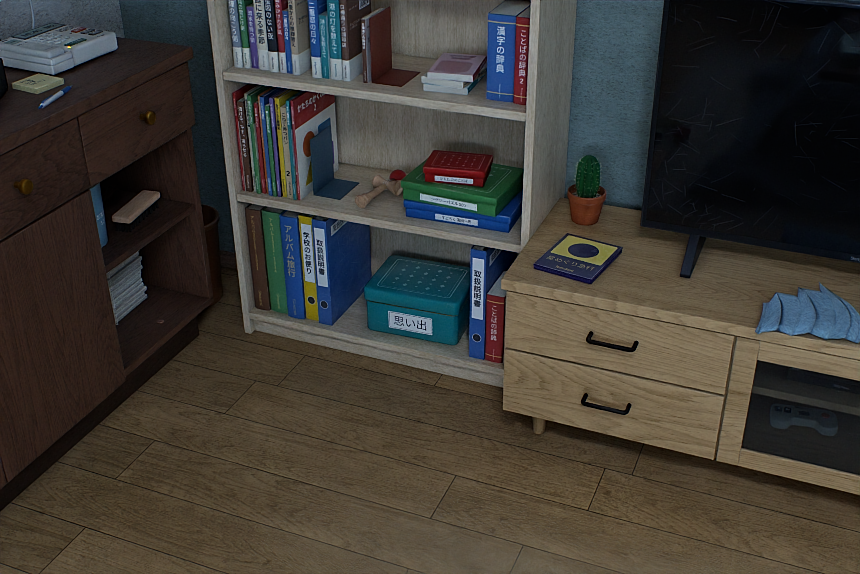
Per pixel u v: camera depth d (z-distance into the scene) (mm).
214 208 2920
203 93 2889
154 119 2322
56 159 2097
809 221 2109
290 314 2770
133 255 2674
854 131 1991
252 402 2557
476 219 2436
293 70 2437
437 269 2728
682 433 2203
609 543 2125
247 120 2541
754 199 2132
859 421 2290
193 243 2692
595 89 2437
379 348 2700
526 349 2260
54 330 2189
